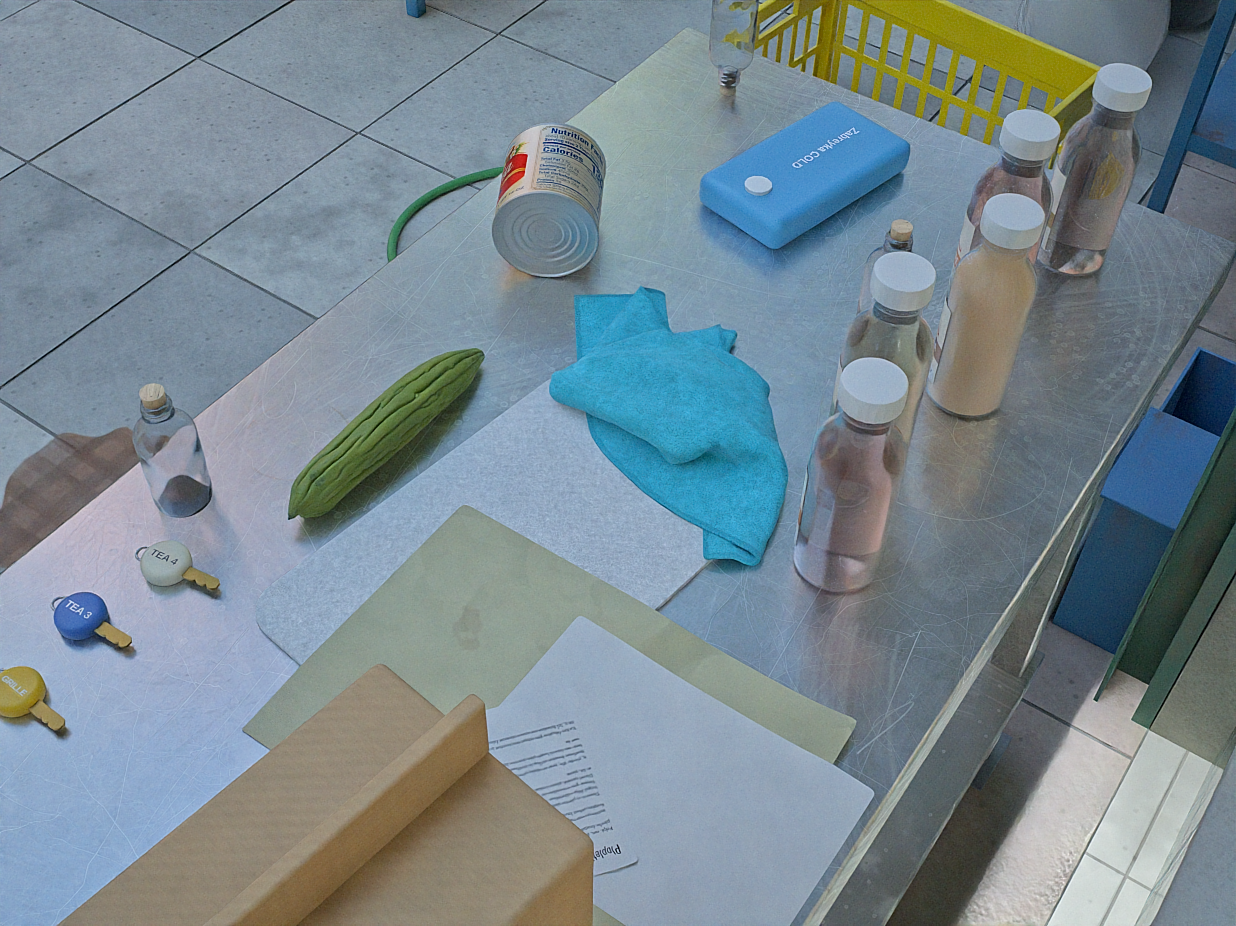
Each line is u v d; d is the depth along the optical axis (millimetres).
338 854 504
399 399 975
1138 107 1029
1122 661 1813
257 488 971
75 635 879
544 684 866
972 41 2395
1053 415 1034
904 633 904
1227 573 1540
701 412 976
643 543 942
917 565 940
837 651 894
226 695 862
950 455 1005
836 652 893
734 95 1290
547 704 857
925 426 1023
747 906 779
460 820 537
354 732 561
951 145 1248
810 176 1164
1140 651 1782
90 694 860
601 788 825
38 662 874
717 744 846
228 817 536
